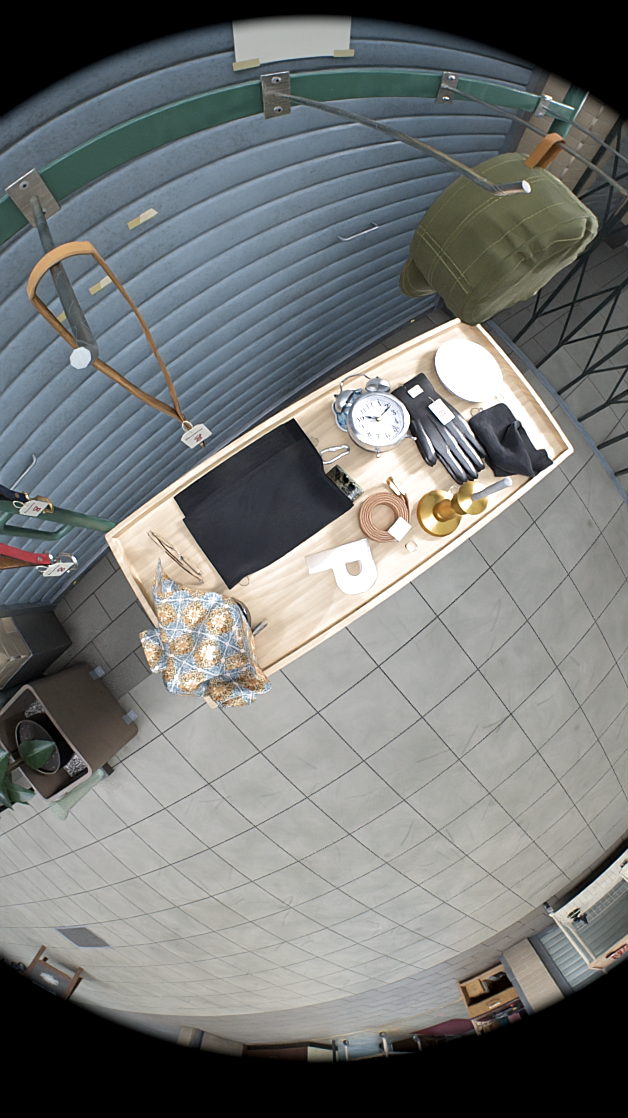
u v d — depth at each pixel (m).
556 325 1.557
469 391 0.696
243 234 0.575
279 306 0.888
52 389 0.591
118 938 1.219
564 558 1.452
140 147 0.120
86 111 0.152
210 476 0.680
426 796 1.364
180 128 0.120
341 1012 1.129
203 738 1.387
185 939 1.246
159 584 0.617
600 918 0.952
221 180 0.415
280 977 1.208
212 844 1.336
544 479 1.481
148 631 0.622
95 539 1.285
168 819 1.345
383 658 1.420
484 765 1.375
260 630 0.637
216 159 0.366
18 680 1.192
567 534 1.461
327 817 1.356
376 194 0.637
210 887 1.305
